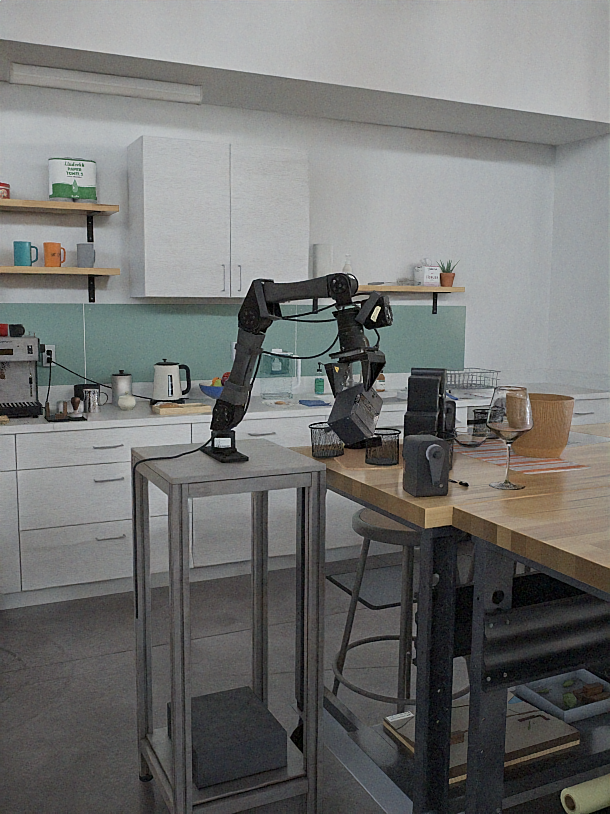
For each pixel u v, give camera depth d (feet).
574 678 7.975
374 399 6.132
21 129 12.748
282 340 15.139
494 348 17.317
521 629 5.563
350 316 6.204
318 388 15.250
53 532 11.681
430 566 5.660
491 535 5.137
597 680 7.745
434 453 5.626
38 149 12.893
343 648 8.334
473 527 5.307
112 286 13.662
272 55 12.149
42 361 13.300
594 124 15.289
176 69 11.896
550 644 5.729
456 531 5.673
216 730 6.973
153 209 12.729
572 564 4.487
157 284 12.900
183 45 11.555
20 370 12.245
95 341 13.645
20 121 12.728
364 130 15.360
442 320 16.645
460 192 16.469
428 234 16.256
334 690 8.418
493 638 5.457
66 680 9.587
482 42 13.734
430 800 6.052
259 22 12.000
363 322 6.174
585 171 16.659
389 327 16.115
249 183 13.365
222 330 14.602
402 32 13.050
